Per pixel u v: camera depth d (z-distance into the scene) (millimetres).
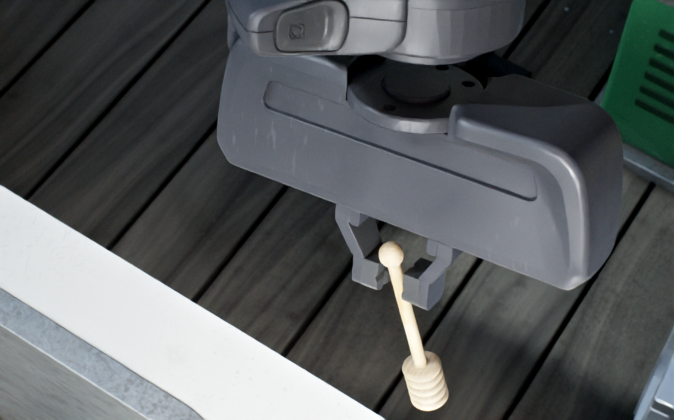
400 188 671
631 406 1937
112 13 2261
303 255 2042
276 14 593
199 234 2053
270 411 952
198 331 982
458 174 653
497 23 611
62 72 2196
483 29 608
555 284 649
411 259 2046
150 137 2139
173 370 965
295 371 969
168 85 2191
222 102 707
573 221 623
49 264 1005
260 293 2006
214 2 2281
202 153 2127
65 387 989
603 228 641
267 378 965
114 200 2078
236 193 2092
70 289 995
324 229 2066
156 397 953
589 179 617
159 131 2145
